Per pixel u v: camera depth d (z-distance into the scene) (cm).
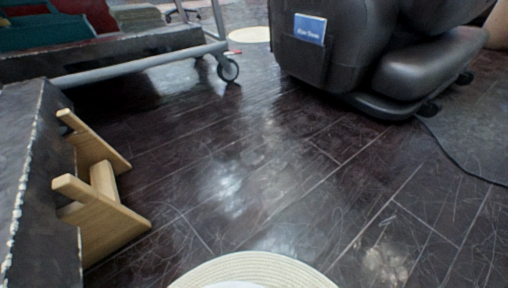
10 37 60.4
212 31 166.8
